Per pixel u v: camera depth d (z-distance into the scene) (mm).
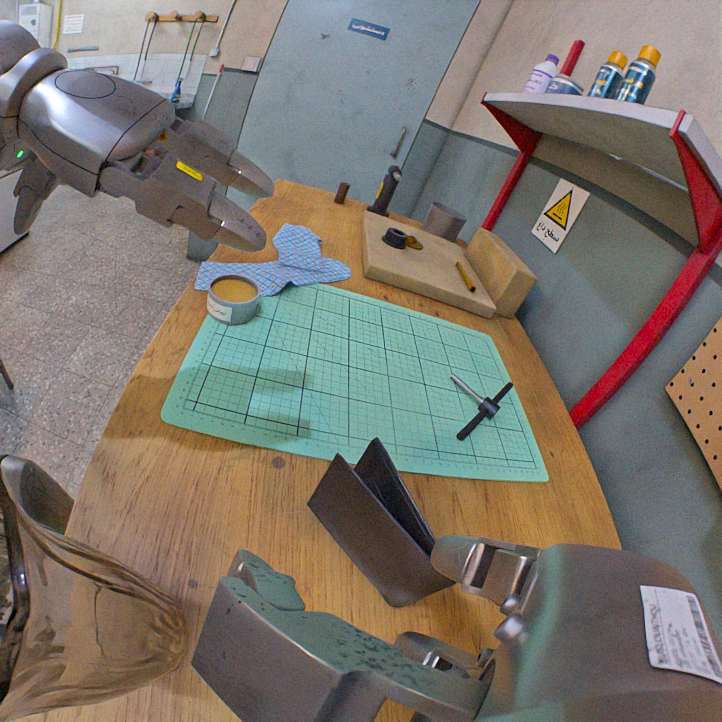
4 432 701
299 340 402
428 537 186
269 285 452
